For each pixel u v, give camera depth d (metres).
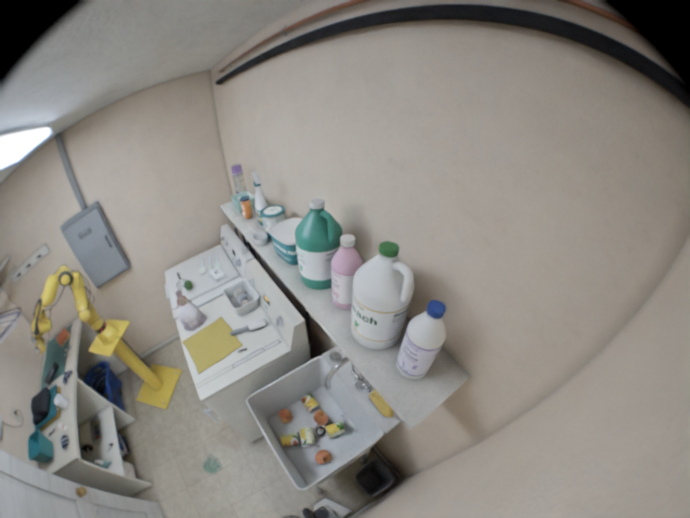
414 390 0.638
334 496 1.676
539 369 0.455
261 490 1.679
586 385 0.284
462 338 0.632
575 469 0.160
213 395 1.218
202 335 1.430
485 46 0.185
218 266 1.805
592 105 0.130
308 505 1.629
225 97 1.061
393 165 0.526
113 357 2.060
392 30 0.265
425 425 1.031
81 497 0.735
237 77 0.823
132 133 1.027
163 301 2.170
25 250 0.849
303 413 1.530
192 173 1.577
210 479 1.693
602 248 0.246
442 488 0.577
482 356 0.596
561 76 0.135
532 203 0.320
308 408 1.491
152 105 0.971
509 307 0.466
